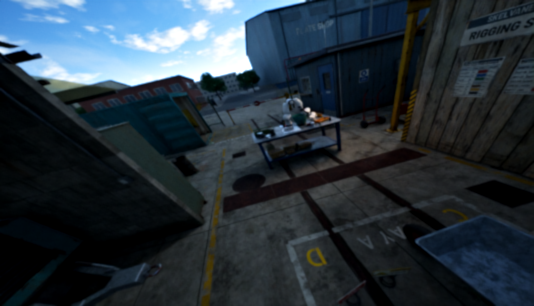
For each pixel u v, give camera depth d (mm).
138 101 5046
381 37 4191
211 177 3771
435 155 2653
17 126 1256
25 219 1513
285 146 3601
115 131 1684
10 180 1488
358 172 2704
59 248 1634
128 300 1673
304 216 2135
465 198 1847
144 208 2004
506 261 1047
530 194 1731
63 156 1454
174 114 5427
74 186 1648
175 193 2156
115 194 1800
